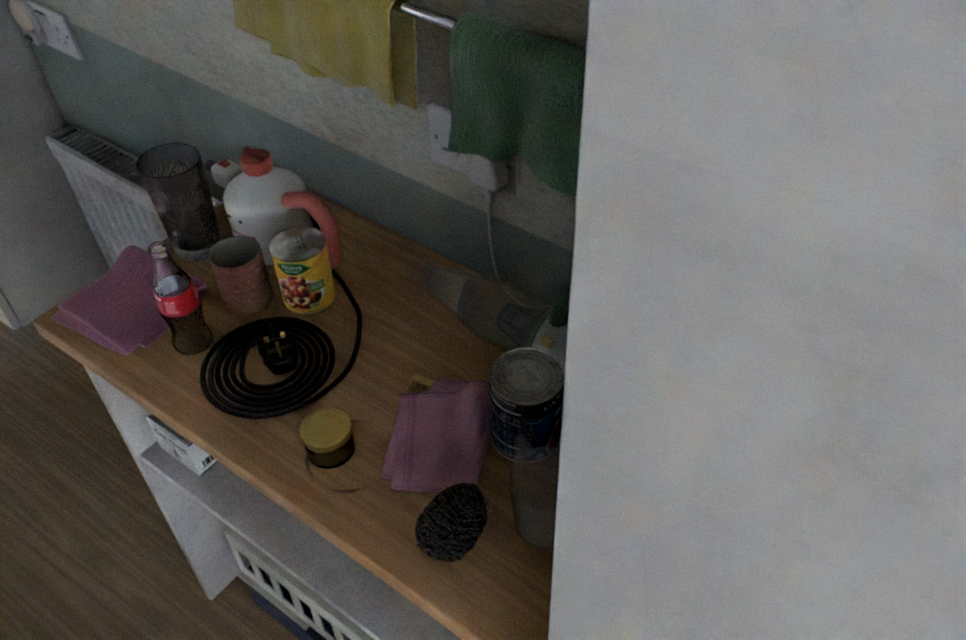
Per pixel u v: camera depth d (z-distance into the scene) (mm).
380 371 1134
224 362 1143
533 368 988
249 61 1317
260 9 1094
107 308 1196
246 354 1147
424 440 1041
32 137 1826
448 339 1174
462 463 1011
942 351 342
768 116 327
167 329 1189
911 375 357
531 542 950
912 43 282
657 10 329
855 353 368
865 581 452
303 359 1143
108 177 1668
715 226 373
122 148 1779
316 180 1400
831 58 300
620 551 590
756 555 497
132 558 1902
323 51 1062
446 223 1252
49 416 2191
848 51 295
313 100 1275
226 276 1151
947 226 310
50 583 1866
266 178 1225
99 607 1824
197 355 1160
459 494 935
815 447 416
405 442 1040
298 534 1349
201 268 1287
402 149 1214
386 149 1236
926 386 356
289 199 1208
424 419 1065
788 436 423
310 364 1137
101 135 1803
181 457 1430
